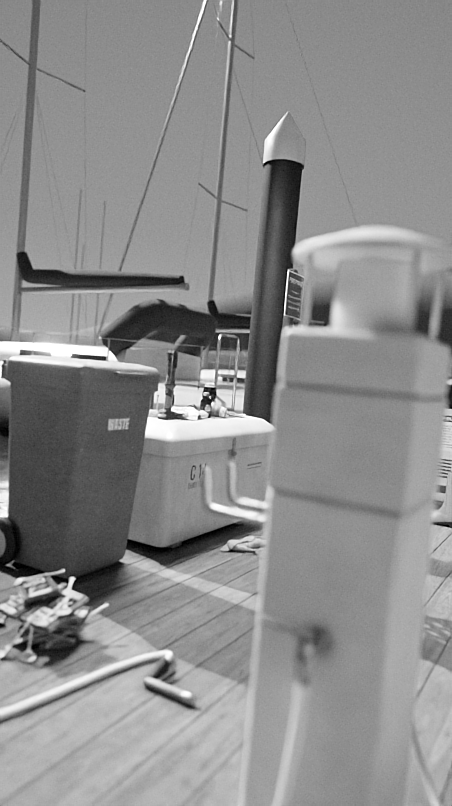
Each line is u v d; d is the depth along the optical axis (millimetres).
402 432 941
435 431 1073
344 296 1050
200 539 3177
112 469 2516
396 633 969
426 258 1130
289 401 1038
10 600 1948
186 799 1274
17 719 1498
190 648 1946
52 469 2405
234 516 1163
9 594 2252
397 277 1017
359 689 976
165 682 1727
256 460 3580
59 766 1342
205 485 1198
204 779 1340
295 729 962
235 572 2709
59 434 2376
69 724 1495
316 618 1013
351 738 983
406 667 1060
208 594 2420
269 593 1058
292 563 1035
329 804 1003
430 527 1121
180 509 2948
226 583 2566
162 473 2839
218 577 2626
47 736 1442
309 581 1020
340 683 992
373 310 1018
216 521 3271
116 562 2688
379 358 959
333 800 999
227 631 2095
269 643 1058
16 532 2508
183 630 2073
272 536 1055
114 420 2471
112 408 2448
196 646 1964
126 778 1322
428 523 1101
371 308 1019
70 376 2309
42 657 1809
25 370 2433
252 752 1075
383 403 956
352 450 982
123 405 2504
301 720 961
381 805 994
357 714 978
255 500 3645
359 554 976
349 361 984
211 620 2174
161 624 2105
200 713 1589
